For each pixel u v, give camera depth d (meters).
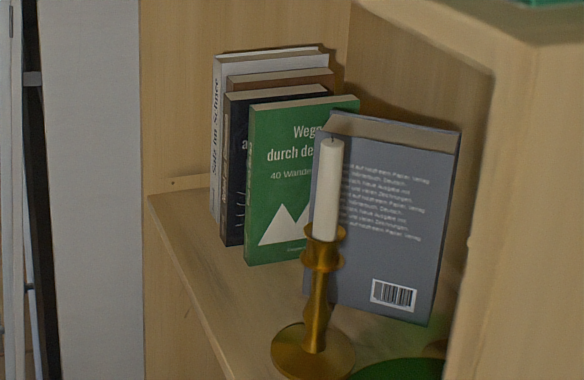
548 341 0.309
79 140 1.033
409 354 0.685
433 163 0.663
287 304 0.759
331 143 0.606
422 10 0.320
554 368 0.317
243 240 0.862
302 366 0.660
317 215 0.627
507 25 0.280
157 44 0.911
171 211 0.935
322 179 0.614
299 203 0.811
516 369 0.309
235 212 0.846
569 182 0.280
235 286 0.789
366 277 0.730
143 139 0.949
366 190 0.701
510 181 0.272
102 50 0.998
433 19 0.313
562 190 0.280
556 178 0.277
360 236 0.719
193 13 0.909
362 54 0.943
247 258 0.823
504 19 0.288
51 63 0.985
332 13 0.959
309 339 0.670
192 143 0.969
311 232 0.646
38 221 1.943
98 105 1.023
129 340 1.172
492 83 0.698
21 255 1.108
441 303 0.756
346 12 0.964
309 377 0.650
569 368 0.320
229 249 0.855
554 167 0.275
